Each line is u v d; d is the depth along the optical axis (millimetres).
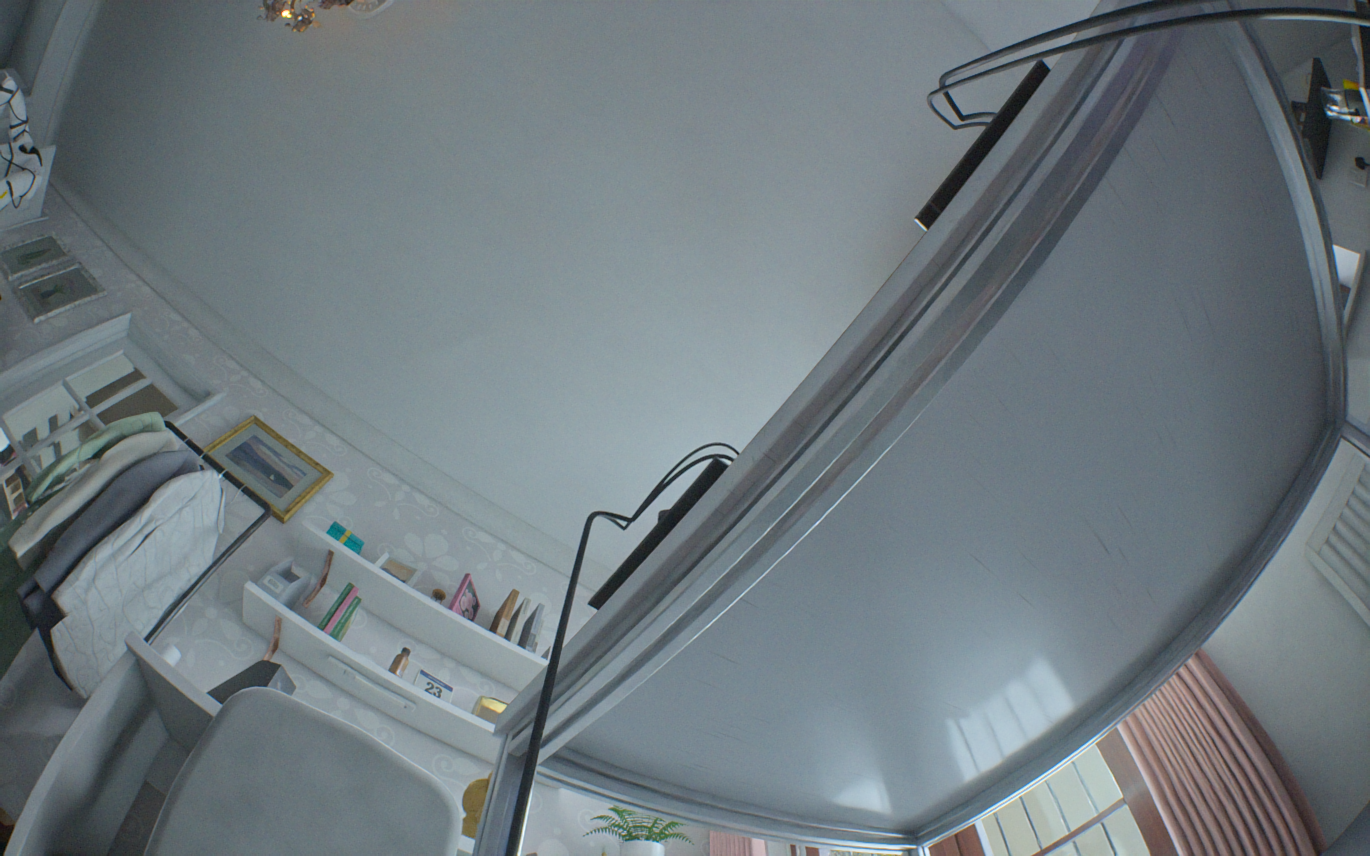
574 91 1550
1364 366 330
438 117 1568
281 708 607
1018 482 359
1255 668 467
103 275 1415
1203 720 481
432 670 1545
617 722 494
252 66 1329
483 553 2163
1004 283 255
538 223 1779
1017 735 553
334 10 1274
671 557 390
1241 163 205
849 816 637
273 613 1123
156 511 755
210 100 1362
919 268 291
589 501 2320
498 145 1636
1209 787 383
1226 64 159
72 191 1344
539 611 1840
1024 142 244
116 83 1111
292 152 1566
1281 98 128
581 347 2001
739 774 550
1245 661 500
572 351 2008
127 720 499
